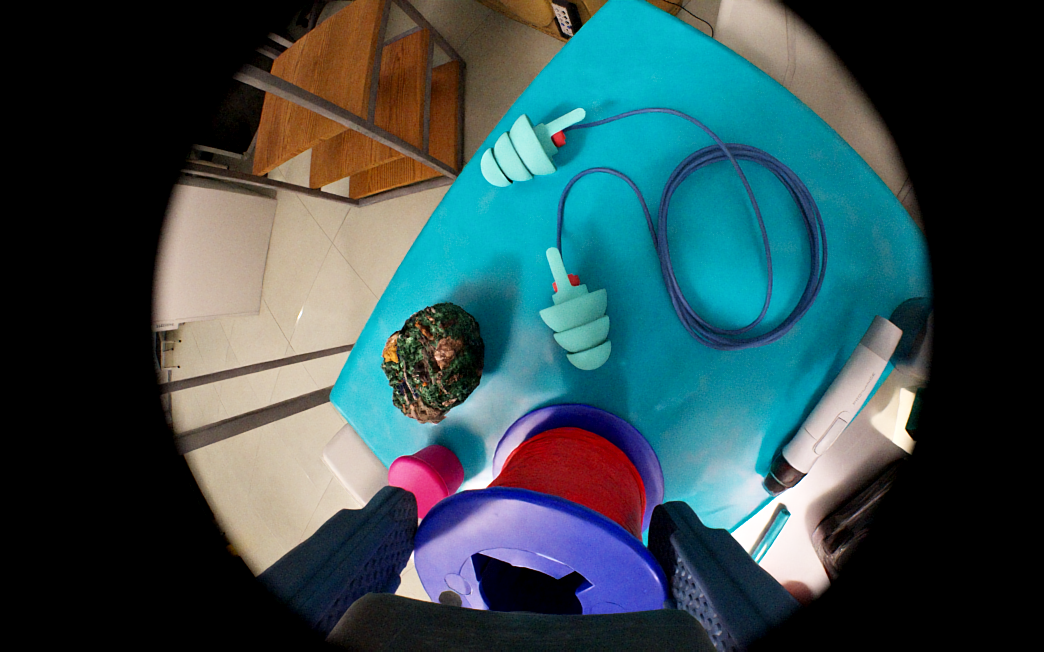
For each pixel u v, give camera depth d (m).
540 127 0.134
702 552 0.071
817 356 0.128
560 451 0.135
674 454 0.152
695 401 0.147
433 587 0.102
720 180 0.136
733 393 0.142
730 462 0.144
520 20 0.912
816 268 0.119
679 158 0.140
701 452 0.148
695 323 0.138
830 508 0.128
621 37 0.140
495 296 0.172
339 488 1.386
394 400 0.168
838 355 0.125
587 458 0.131
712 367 0.144
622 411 0.158
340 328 1.263
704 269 0.142
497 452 0.173
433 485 0.160
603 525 0.081
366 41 0.573
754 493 0.141
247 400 1.615
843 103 0.235
